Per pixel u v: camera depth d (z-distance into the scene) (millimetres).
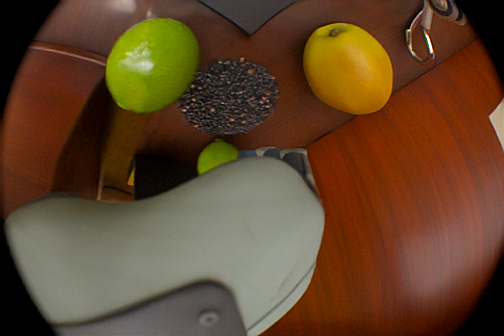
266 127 197
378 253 146
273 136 215
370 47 61
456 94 84
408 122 147
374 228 159
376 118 180
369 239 160
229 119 166
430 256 96
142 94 59
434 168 116
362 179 184
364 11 72
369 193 174
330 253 189
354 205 184
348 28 63
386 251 140
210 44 97
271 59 119
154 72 54
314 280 191
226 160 170
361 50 63
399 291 108
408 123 147
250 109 156
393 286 117
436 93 112
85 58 52
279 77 137
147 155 189
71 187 55
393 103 163
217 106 144
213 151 171
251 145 223
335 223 195
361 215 175
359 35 61
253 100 154
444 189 102
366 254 156
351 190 191
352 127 204
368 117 189
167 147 187
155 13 60
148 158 177
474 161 67
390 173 159
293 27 93
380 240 150
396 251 131
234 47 103
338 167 209
